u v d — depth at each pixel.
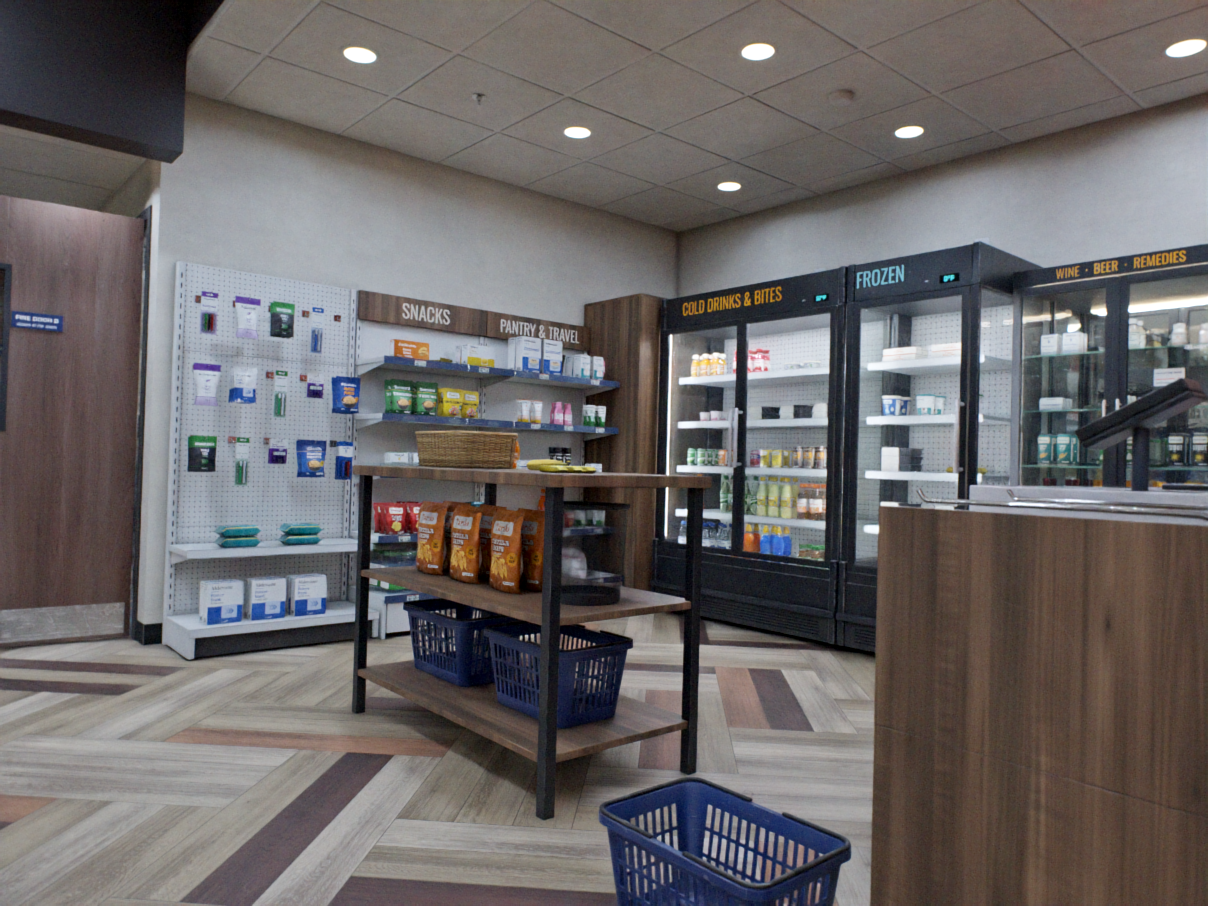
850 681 3.722
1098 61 3.576
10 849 1.949
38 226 3.943
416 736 2.821
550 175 5.198
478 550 2.789
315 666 3.720
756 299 4.852
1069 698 1.035
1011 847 1.081
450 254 5.107
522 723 2.479
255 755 2.601
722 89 3.943
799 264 5.535
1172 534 0.958
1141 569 0.980
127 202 4.618
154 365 4.056
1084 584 1.026
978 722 1.119
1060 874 1.036
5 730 2.765
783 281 4.710
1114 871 0.991
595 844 2.059
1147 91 3.840
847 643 4.305
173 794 2.288
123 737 2.730
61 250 3.997
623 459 5.430
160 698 3.172
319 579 4.193
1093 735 1.013
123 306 4.151
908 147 4.581
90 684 3.334
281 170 4.444
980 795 1.114
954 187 4.745
